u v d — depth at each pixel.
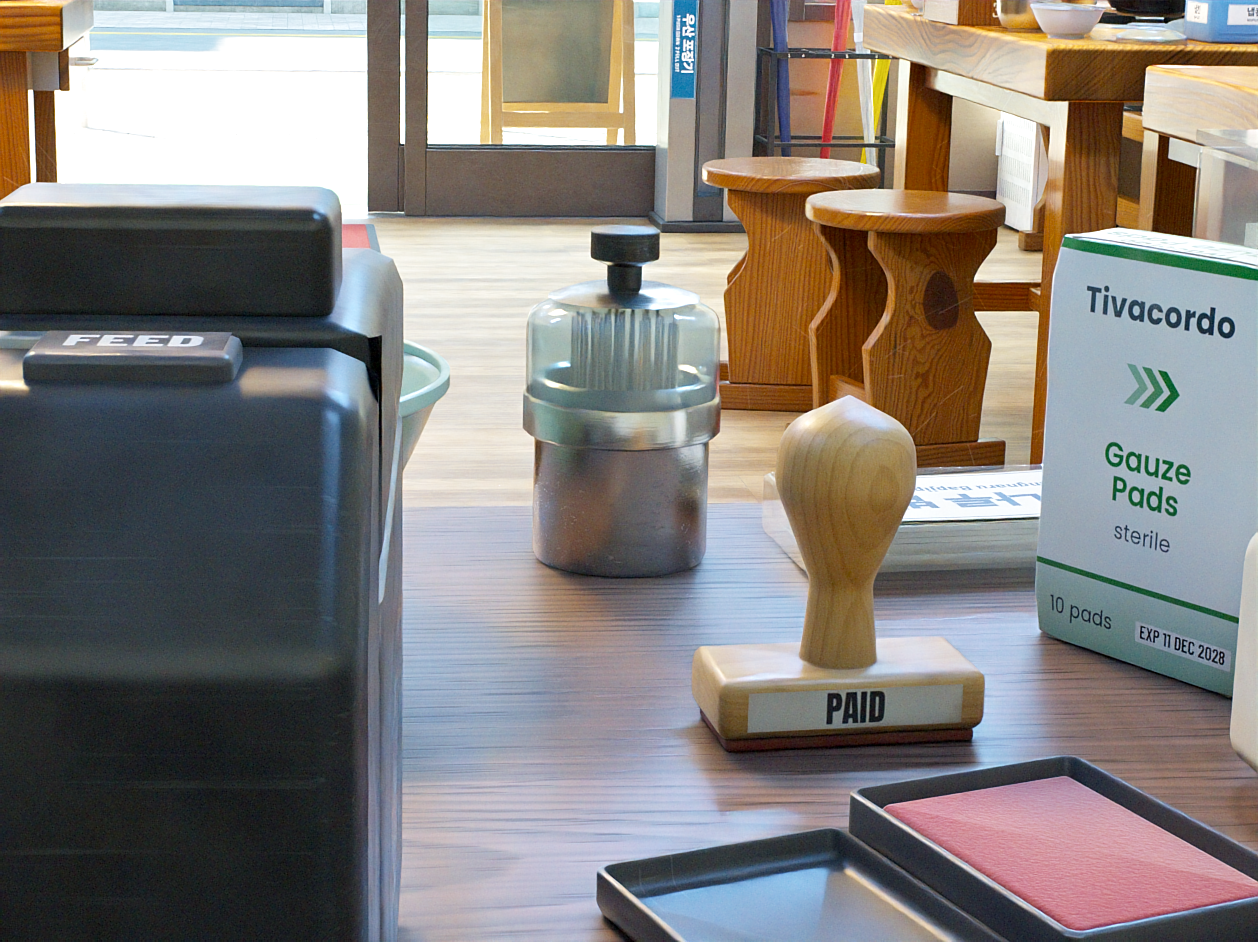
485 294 5.693
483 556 0.694
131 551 0.265
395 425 0.381
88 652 0.260
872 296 4.131
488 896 0.461
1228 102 2.927
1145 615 0.600
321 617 0.264
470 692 0.577
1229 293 0.568
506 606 0.647
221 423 0.272
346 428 0.274
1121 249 0.592
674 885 0.459
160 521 0.267
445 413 4.408
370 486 0.276
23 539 0.265
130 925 0.267
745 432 4.302
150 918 0.267
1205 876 0.441
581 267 6.124
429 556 0.693
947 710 0.545
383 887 0.333
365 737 0.269
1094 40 3.740
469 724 0.555
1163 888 0.435
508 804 0.508
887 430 0.533
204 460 0.270
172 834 0.265
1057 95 3.635
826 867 0.470
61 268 0.304
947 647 0.563
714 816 0.503
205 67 9.296
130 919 0.267
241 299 0.306
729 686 0.535
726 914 0.447
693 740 0.548
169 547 0.266
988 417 4.464
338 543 0.268
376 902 0.303
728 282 4.634
